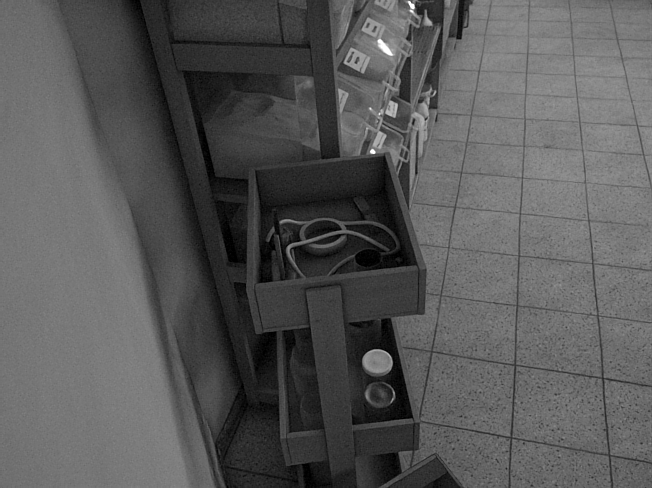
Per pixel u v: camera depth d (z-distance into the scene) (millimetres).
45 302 343
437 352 2267
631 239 2658
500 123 3481
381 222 1306
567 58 4054
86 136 855
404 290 1066
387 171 1301
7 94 410
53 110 606
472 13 4780
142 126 1353
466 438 1989
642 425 1976
